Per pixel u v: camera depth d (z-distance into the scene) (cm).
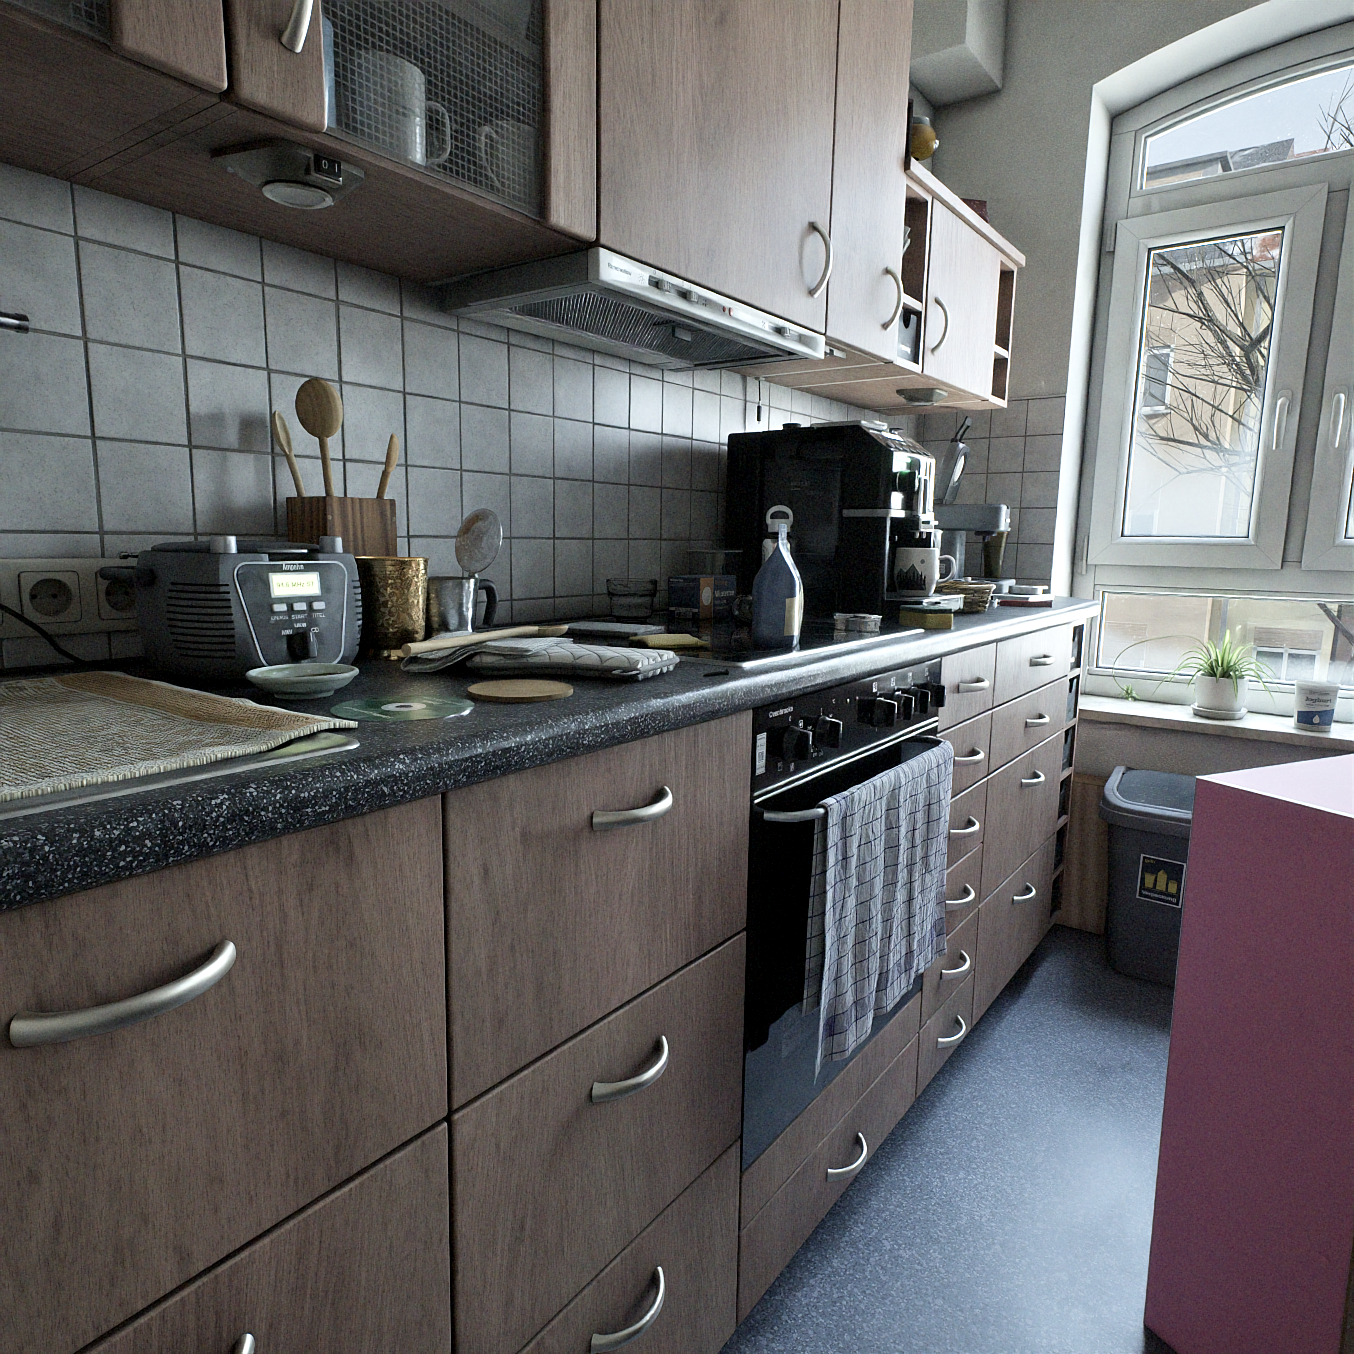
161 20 70.1
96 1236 51.9
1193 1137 122.5
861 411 247.1
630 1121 93.0
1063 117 247.4
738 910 106.4
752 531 183.6
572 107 105.0
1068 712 233.5
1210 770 243.7
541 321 137.2
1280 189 240.0
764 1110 116.9
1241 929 114.9
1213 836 117.5
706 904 100.6
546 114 102.3
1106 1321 131.4
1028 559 264.4
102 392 99.0
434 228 106.1
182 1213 55.8
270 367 113.6
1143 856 227.2
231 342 109.5
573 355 156.2
